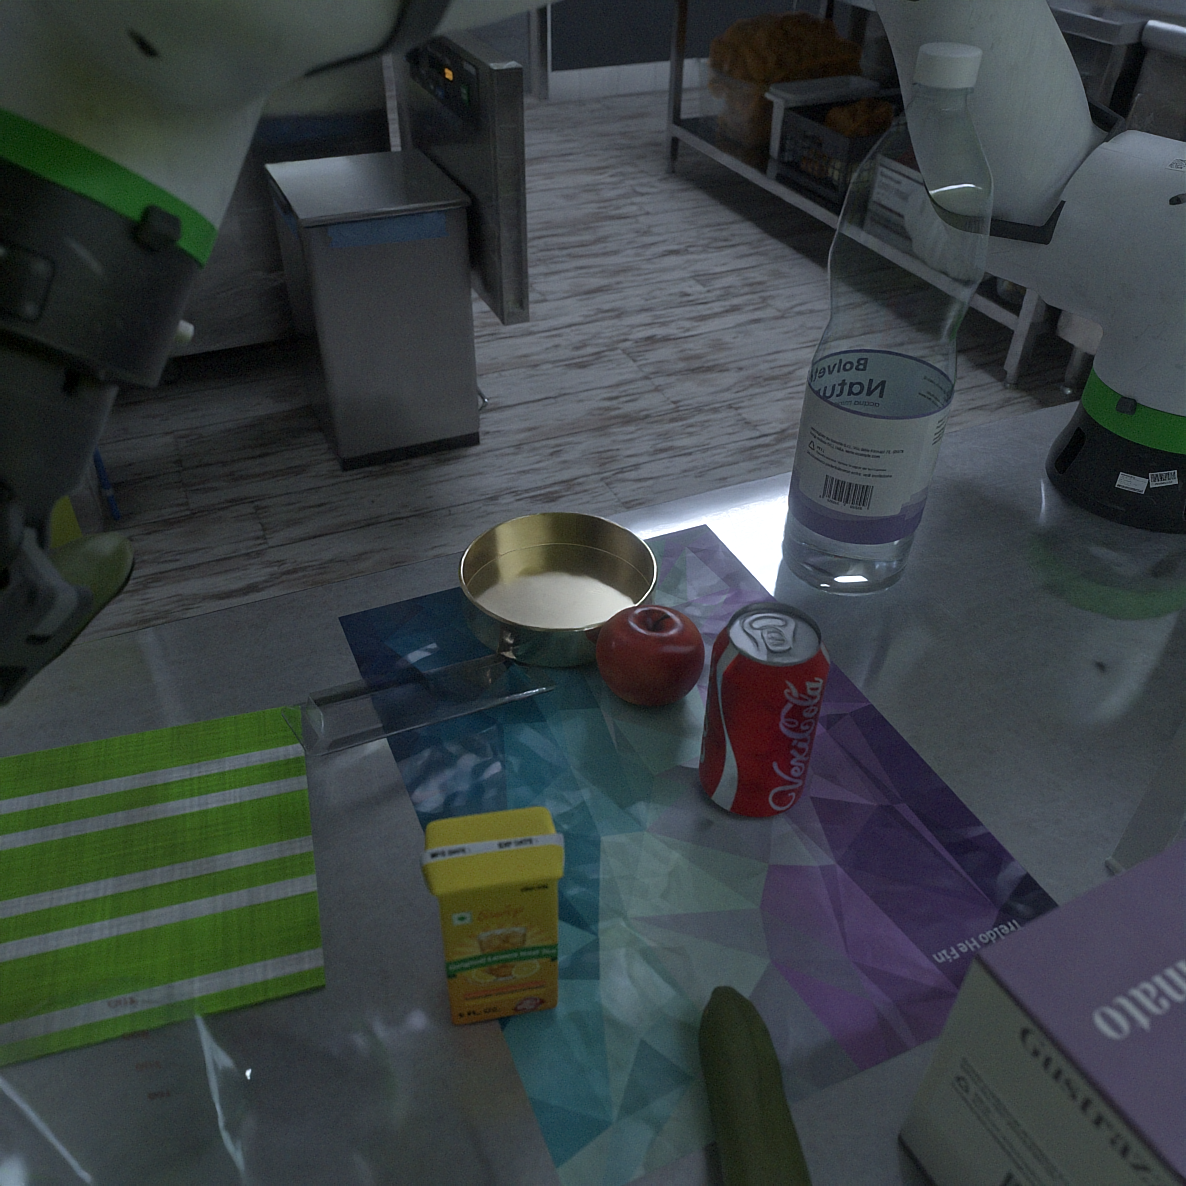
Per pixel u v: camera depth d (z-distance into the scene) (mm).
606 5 4812
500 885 442
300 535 2213
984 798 618
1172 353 765
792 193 3415
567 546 798
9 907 550
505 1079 484
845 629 736
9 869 569
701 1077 485
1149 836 553
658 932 544
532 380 2775
